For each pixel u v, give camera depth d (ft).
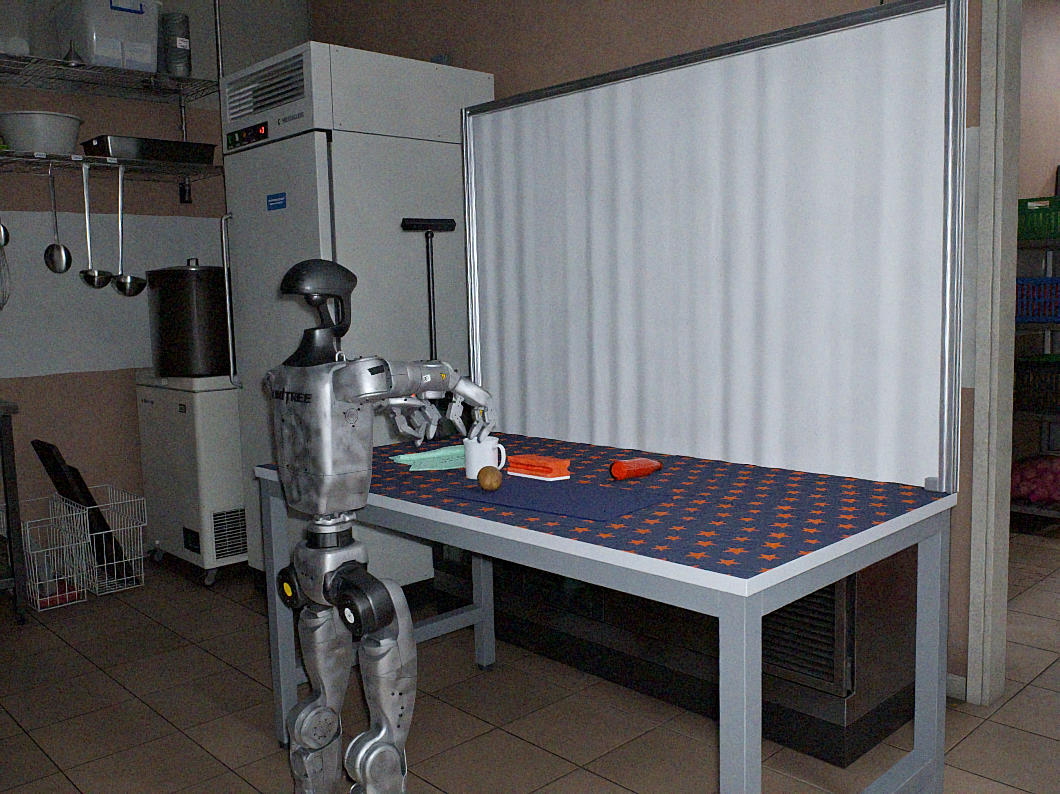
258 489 12.699
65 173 14.065
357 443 5.818
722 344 7.901
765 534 5.571
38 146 12.627
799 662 8.122
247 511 13.002
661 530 5.734
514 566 10.736
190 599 12.993
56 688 10.062
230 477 13.452
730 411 7.871
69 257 12.770
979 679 9.022
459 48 13.756
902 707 8.626
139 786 7.964
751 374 7.718
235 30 15.765
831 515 5.986
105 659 10.859
